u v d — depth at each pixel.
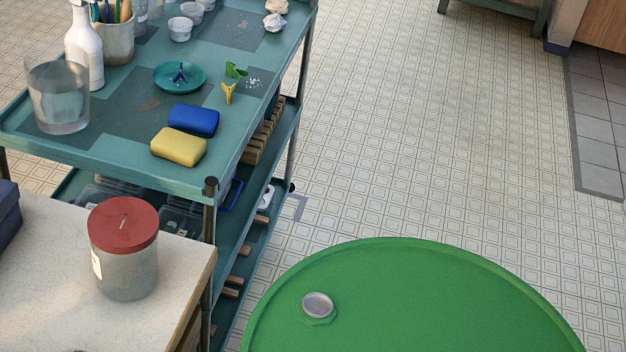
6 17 3.275
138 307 1.050
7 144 1.338
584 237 2.668
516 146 3.062
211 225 1.349
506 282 1.229
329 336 1.087
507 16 4.059
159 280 1.096
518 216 2.705
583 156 3.084
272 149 1.981
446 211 2.667
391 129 3.018
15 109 1.410
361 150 2.876
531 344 1.130
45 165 2.534
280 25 1.775
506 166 2.940
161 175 1.324
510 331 1.145
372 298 1.159
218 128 1.458
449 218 2.639
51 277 1.066
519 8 3.821
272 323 1.090
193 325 1.208
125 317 1.033
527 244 2.591
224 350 2.052
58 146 1.343
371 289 1.173
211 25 1.776
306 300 1.121
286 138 2.003
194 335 1.238
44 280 1.060
